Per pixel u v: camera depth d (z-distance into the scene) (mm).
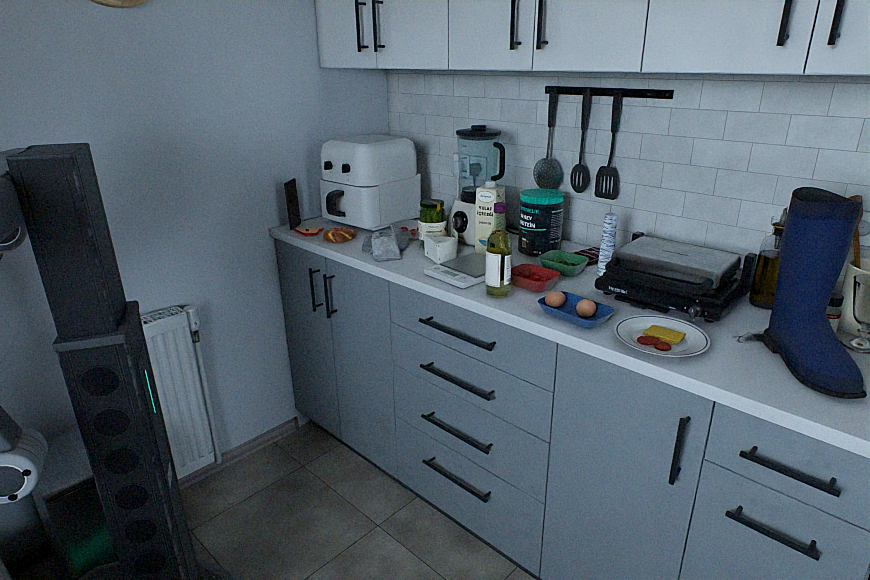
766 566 1134
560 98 1813
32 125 1518
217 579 1457
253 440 2299
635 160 1700
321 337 2100
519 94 1914
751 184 1501
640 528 1326
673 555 1282
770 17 1099
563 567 1545
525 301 1467
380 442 2020
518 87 1909
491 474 1645
